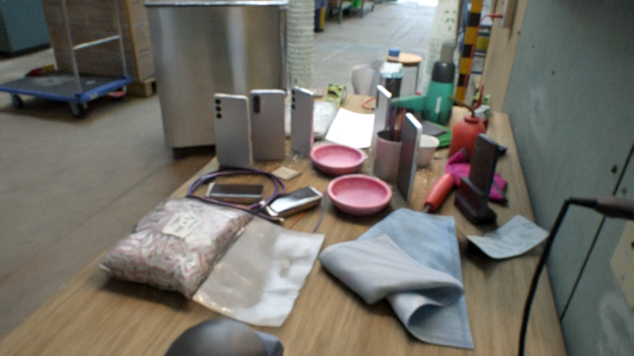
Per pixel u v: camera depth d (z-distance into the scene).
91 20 3.638
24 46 5.054
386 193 0.845
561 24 0.883
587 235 0.566
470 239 0.696
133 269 0.614
